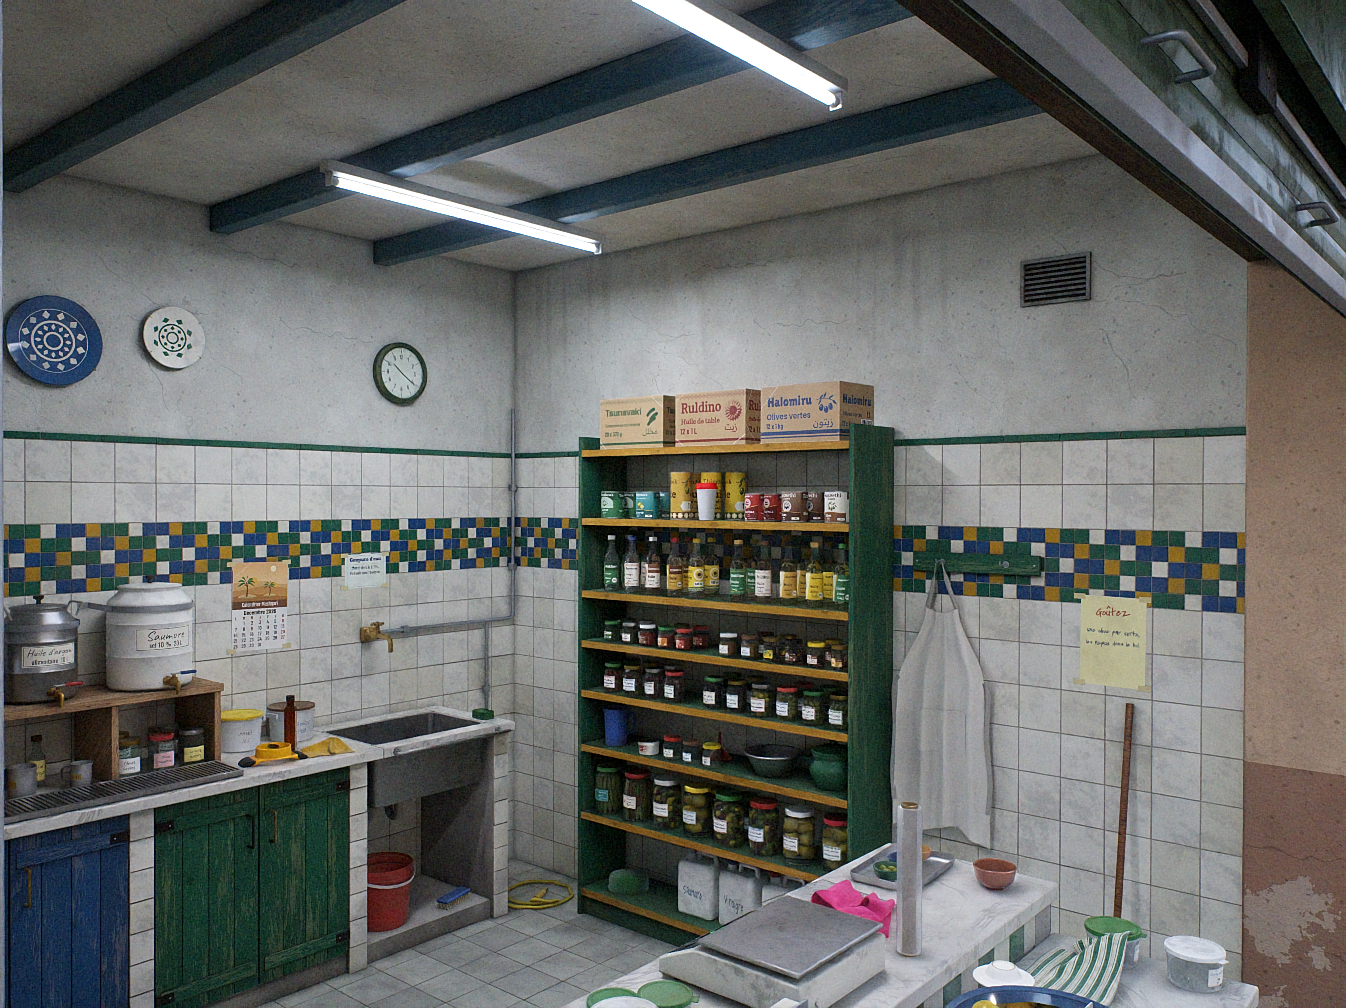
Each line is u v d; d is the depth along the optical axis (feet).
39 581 12.293
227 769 12.357
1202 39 4.723
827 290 13.856
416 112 10.414
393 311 15.970
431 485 16.507
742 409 13.626
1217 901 10.872
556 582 17.147
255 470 14.297
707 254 15.138
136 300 13.111
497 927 14.995
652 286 15.812
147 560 13.220
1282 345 10.051
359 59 9.156
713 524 13.842
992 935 7.338
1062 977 7.478
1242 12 5.198
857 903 7.599
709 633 15.126
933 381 12.896
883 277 13.327
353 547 15.461
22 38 8.758
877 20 7.648
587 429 16.704
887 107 10.208
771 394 13.355
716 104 10.176
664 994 5.988
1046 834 12.013
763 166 11.138
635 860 16.069
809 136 10.770
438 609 16.630
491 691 17.474
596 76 9.277
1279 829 10.088
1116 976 7.289
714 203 13.596
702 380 15.208
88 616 12.701
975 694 12.397
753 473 14.616
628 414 14.912
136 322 13.113
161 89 9.248
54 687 11.613
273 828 12.687
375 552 15.754
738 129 10.864
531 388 17.536
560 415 17.096
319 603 15.044
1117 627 11.492
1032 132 10.924
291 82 9.670
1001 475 12.329
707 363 15.147
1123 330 11.460
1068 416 11.845
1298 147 6.313
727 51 8.352
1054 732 11.955
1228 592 10.792
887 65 9.246
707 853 14.447
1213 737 10.890
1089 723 11.695
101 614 12.813
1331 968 9.819
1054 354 11.943
